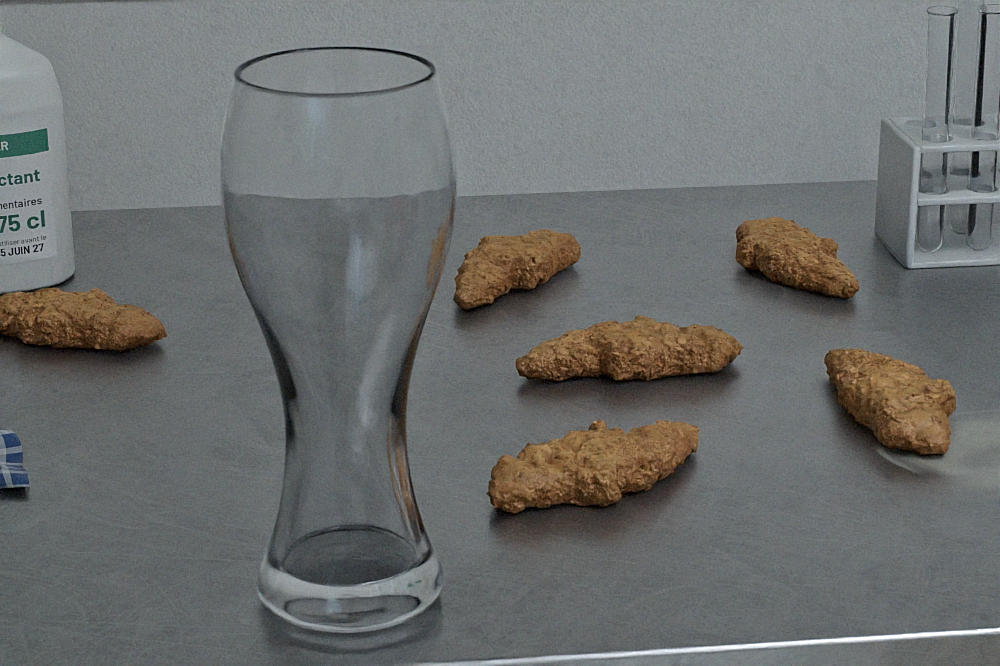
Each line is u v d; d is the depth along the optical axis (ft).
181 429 3.532
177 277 4.228
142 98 4.579
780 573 3.050
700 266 4.281
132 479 3.351
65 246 4.171
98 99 4.568
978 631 2.898
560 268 4.229
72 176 4.619
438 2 4.584
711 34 4.680
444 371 3.766
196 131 4.617
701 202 4.674
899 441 3.414
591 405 3.622
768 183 4.815
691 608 2.954
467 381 3.722
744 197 4.707
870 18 4.711
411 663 2.817
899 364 3.576
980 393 3.666
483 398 3.651
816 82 4.746
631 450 3.284
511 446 3.465
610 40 4.658
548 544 3.137
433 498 3.284
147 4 4.511
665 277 4.221
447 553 3.111
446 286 4.175
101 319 3.830
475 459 3.418
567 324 3.980
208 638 2.880
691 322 3.988
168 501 3.276
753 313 4.032
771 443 3.473
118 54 4.540
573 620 2.923
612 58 4.672
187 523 3.205
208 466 3.396
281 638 2.879
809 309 4.051
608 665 2.844
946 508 3.246
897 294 4.126
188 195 4.664
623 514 3.230
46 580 3.036
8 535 3.170
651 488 3.315
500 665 2.825
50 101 4.060
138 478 3.354
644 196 4.716
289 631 2.897
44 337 3.847
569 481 3.236
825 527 3.187
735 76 4.719
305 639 2.876
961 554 3.104
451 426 3.541
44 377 3.744
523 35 4.631
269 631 2.897
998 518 3.214
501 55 4.640
